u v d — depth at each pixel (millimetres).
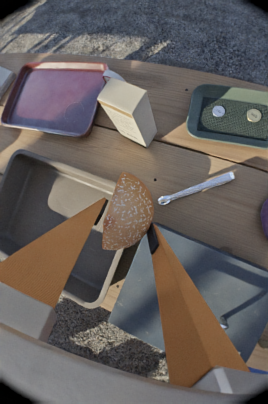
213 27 1293
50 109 436
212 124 357
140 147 386
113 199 113
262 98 338
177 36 1336
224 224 339
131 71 410
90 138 411
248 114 344
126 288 277
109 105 275
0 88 470
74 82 431
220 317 246
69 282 354
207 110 362
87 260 379
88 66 420
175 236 271
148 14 1435
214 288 253
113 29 1467
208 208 347
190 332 54
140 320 268
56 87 440
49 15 1658
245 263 249
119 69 417
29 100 453
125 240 119
